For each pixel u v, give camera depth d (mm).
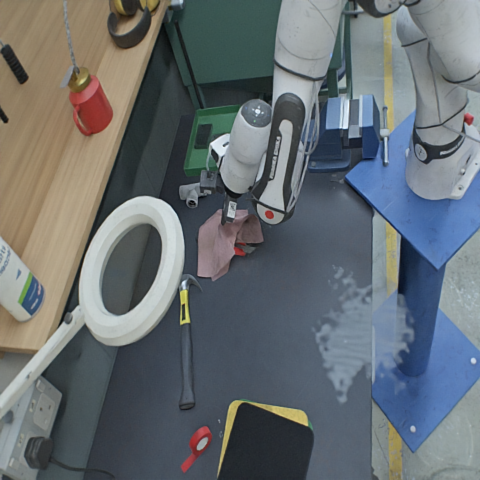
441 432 1761
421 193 1174
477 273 2023
